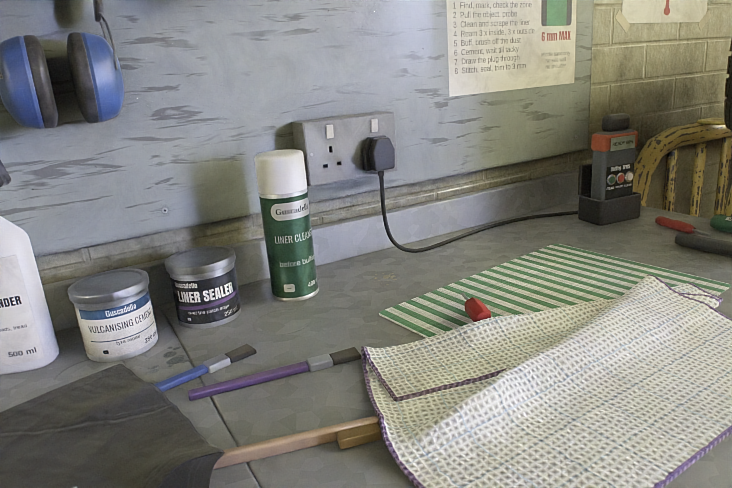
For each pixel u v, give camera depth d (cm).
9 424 51.1
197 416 50.8
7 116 63.3
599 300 64.5
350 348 59.3
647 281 65.4
